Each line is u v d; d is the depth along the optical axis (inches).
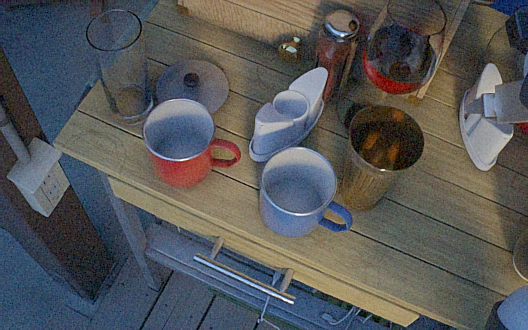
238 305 54.17
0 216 38.05
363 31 27.79
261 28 31.03
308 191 27.72
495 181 28.68
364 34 27.93
